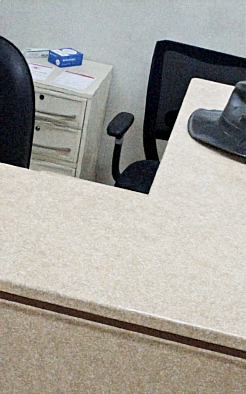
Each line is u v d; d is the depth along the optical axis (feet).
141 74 12.726
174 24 12.322
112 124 11.274
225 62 11.762
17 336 4.398
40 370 4.465
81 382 4.452
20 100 7.722
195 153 6.178
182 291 4.383
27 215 4.839
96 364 4.386
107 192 5.308
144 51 12.569
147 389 4.397
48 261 4.417
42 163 11.799
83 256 4.529
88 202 5.131
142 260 4.603
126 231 4.877
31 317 4.332
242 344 4.104
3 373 4.517
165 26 12.357
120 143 11.626
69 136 11.616
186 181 5.685
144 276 4.452
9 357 4.465
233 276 4.622
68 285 4.239
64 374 4.449
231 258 4.806
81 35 12.632
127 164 13.385
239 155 6.301
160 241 4.840
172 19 12.296
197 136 6.443
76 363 4.405
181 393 4.370
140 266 4.540
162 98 11.887
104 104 12.667
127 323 4.173
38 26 12.688
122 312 4.146
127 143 13.235
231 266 4.720
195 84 7.736
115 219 4.990
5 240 4.535
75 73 12.015
